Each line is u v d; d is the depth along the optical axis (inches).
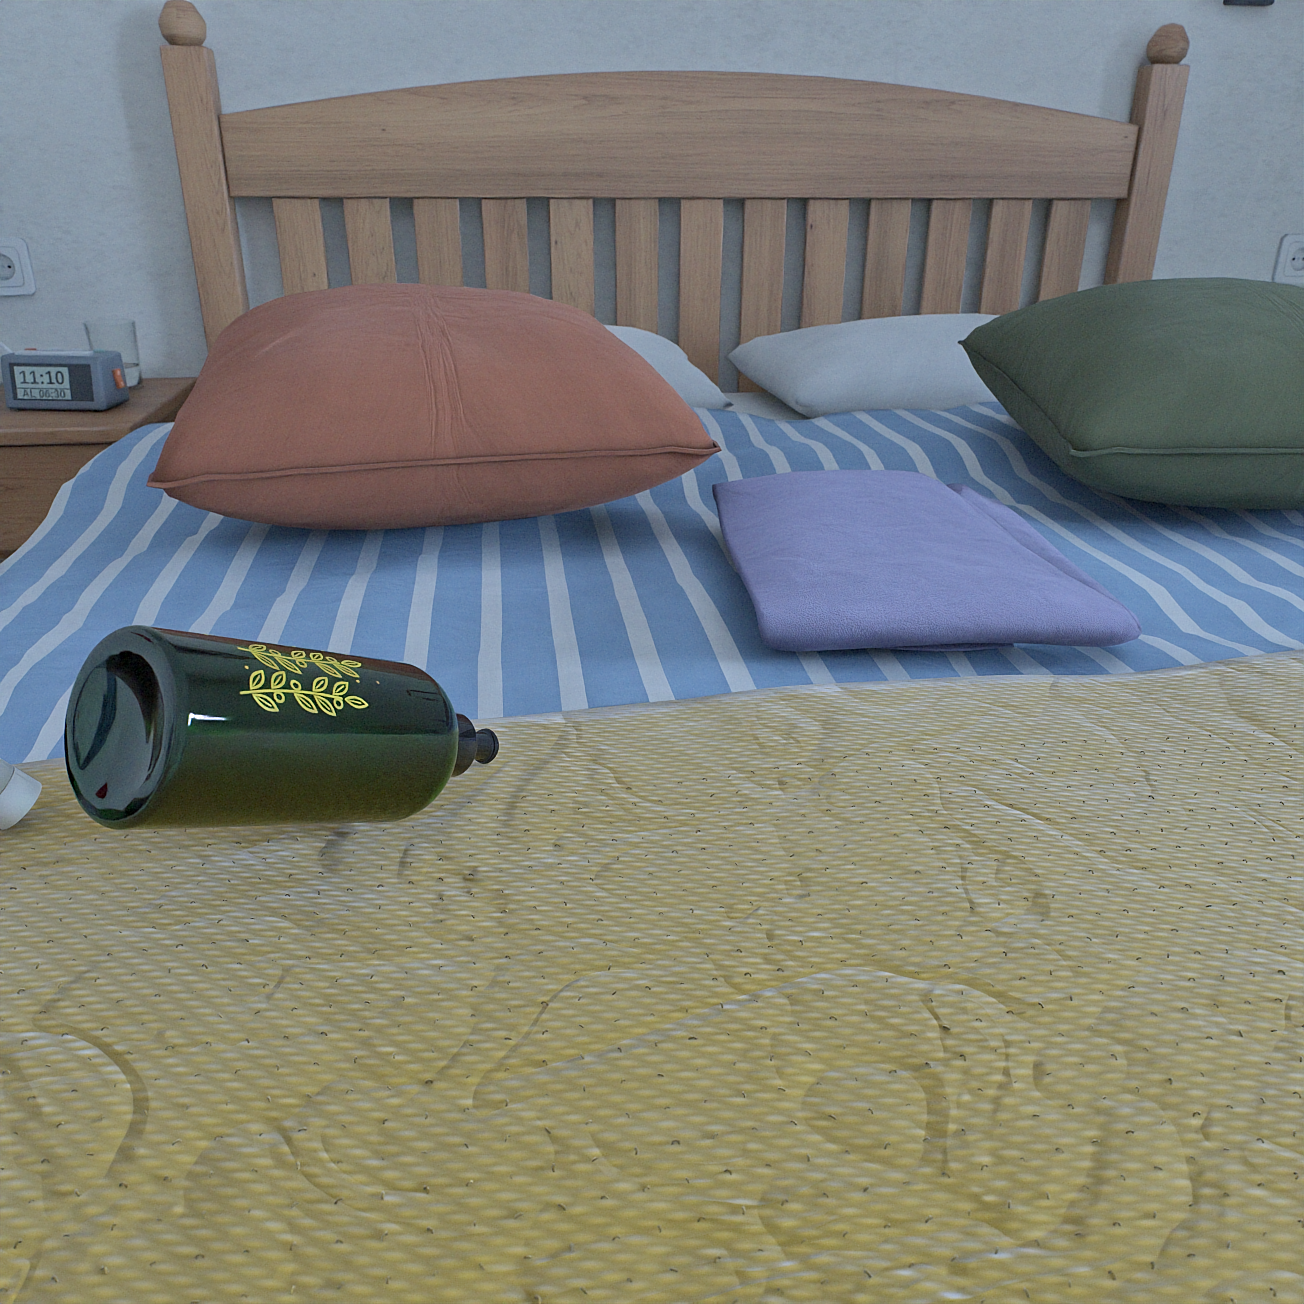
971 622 26.19
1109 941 16.51
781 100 66.32
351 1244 11.81
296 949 16.29
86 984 15.60
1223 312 36.97
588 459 33.32
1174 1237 11.84
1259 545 36.85
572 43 65.32
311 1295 11.27
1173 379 34.64
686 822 19.46
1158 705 24.55
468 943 16.41
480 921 16.90
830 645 26.23
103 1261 11.63
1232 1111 13.51
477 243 69.07
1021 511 39.79
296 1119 13.37
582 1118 13.37
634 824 19.40
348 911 17.13
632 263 69.18
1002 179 70.01
